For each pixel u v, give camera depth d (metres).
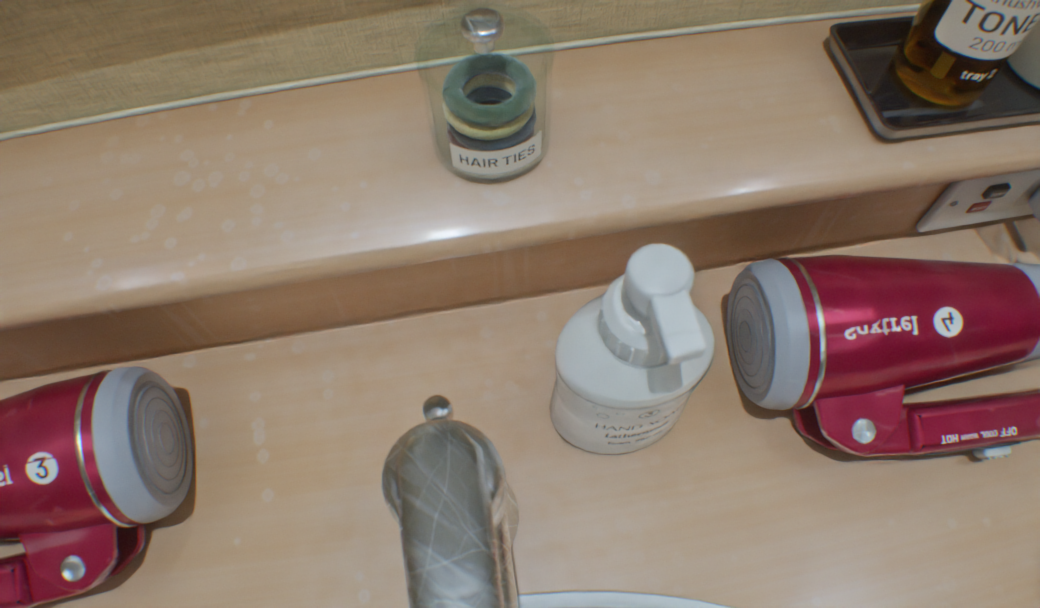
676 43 0.416
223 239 0.357
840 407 0.369
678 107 0.392
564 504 0.395
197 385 0.433
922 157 0.373
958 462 0.399
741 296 0.399
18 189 0.377
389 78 0.407
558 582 0.375
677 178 0.369
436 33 0.393
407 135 0.386
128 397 0.345
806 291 0.358
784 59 0.409
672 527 0.387
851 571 0.373
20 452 0.327
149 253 0.355
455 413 0.421
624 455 0.407
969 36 0.336
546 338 0.443
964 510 0.385
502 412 0.421
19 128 0.395
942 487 0.392
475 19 0.308
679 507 0.392
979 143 0.377
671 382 0.320
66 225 0.364
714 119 0.387
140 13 0.345
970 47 0.340
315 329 0.447
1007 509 0.384
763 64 0.407
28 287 0.347
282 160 0.381
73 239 0.360
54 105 0.385
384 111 0.395
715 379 0.427
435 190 0.368
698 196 0.363
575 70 0.407
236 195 0.370
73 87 0.377
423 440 0.301
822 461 0.402
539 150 0.360
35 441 0.328
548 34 0.408
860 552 0.377
